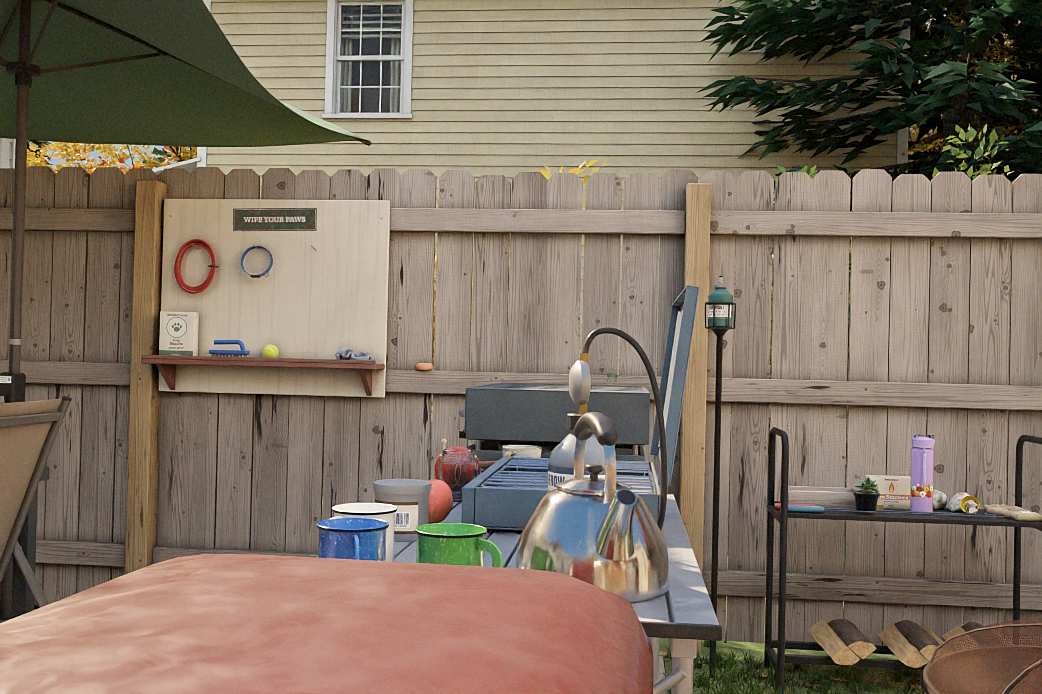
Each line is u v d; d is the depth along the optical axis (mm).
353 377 3889
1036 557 3677
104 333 4053
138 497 3935
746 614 3779
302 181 3980
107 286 4055
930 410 3723
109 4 3326
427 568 658
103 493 4043
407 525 1553
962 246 3720
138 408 3941
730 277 3806
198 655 445
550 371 3870
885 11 10208
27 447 2773
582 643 520
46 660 433
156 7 3076
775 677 3409
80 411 4059
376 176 3951
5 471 2706
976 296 3713
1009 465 3692
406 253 3932
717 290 3482
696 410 3721
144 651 449
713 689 3296
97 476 4047
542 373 3836
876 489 3325
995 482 3696
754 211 3762
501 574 643
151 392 3944
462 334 3906
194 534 4002
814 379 3768
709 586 3757
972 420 3707
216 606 532
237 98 4191
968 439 3708
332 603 545
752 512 3783
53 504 4065
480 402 2655
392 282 3938
